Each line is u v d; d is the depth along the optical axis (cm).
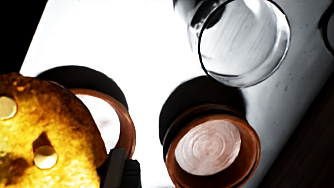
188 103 53.2
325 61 54.6
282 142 58.7
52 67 47.7
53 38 46.4
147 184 57.1
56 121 16.1
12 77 16.1
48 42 46.4
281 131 57.9
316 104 56.1
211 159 53.5
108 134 52.0
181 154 52.3
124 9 46.6
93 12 46.1
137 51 48.9
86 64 48.4
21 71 47.2
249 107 55.2
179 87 52.0
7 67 137.6
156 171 56.5
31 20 132.9
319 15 51.7
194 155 52.7
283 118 57.1
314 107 56.2
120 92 50.7
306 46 53.1
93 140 16.7
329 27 52.7
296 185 54.1
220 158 53.7
